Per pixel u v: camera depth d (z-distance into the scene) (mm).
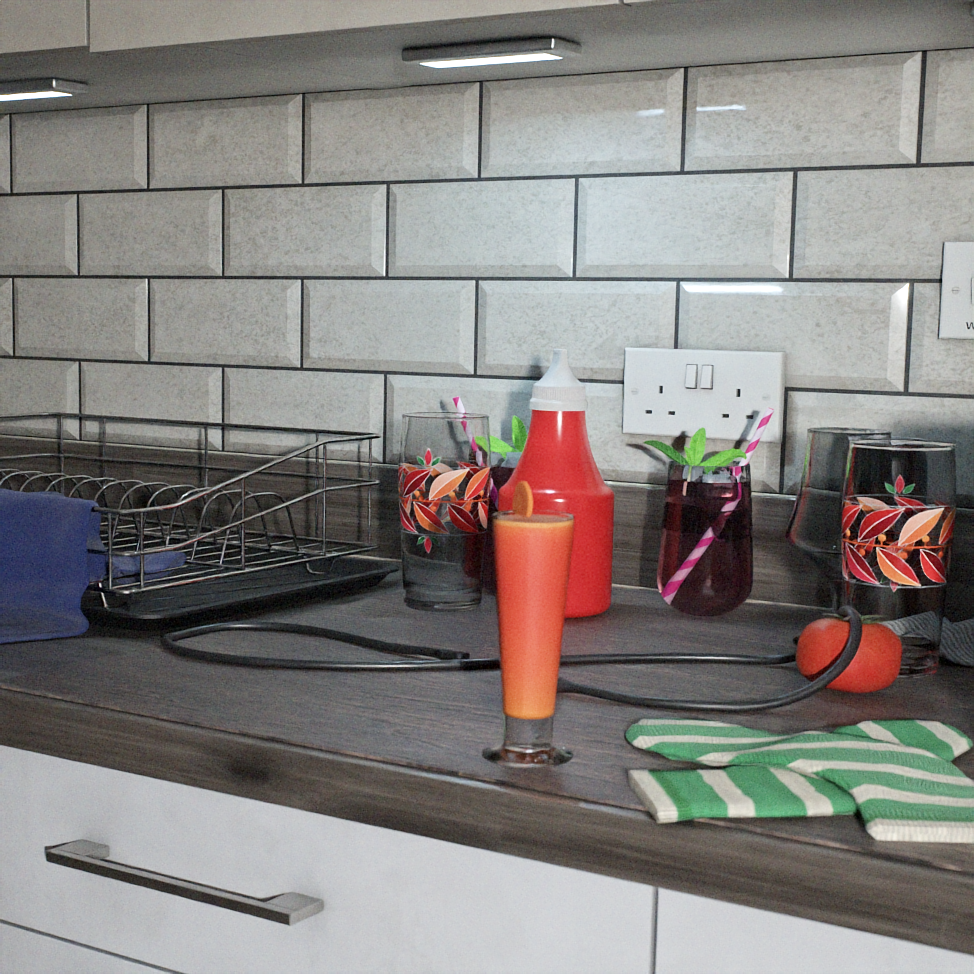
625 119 1472
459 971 918
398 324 1623
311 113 1653
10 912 1110
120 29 1264
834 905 772
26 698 1051
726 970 831
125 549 1665
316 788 929
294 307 1692
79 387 1868
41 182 1860
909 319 1362
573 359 1524
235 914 1003
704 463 1352
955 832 785
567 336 1525
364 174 1629
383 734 968
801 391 1417
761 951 820
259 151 1692
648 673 1142
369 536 1519
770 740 935
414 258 1605
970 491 1343
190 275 1764
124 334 1816
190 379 1772
